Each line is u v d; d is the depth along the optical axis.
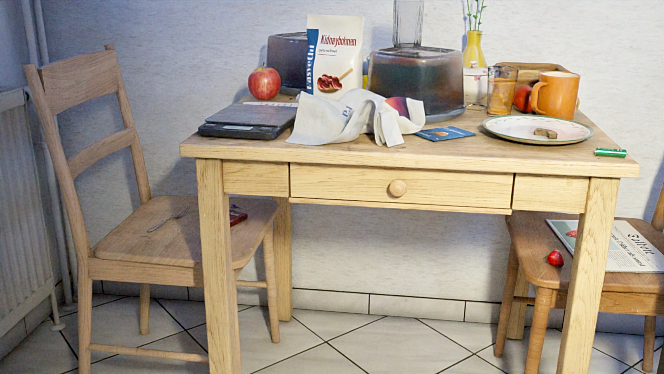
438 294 1.967
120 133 1.626
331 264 1.982
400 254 1.939
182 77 1.846
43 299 1.783
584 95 1.713
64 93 1.423
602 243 1.117
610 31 1.652
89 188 2.006
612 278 1.302
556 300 1.321
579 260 1.136
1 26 1.702
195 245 1.436
